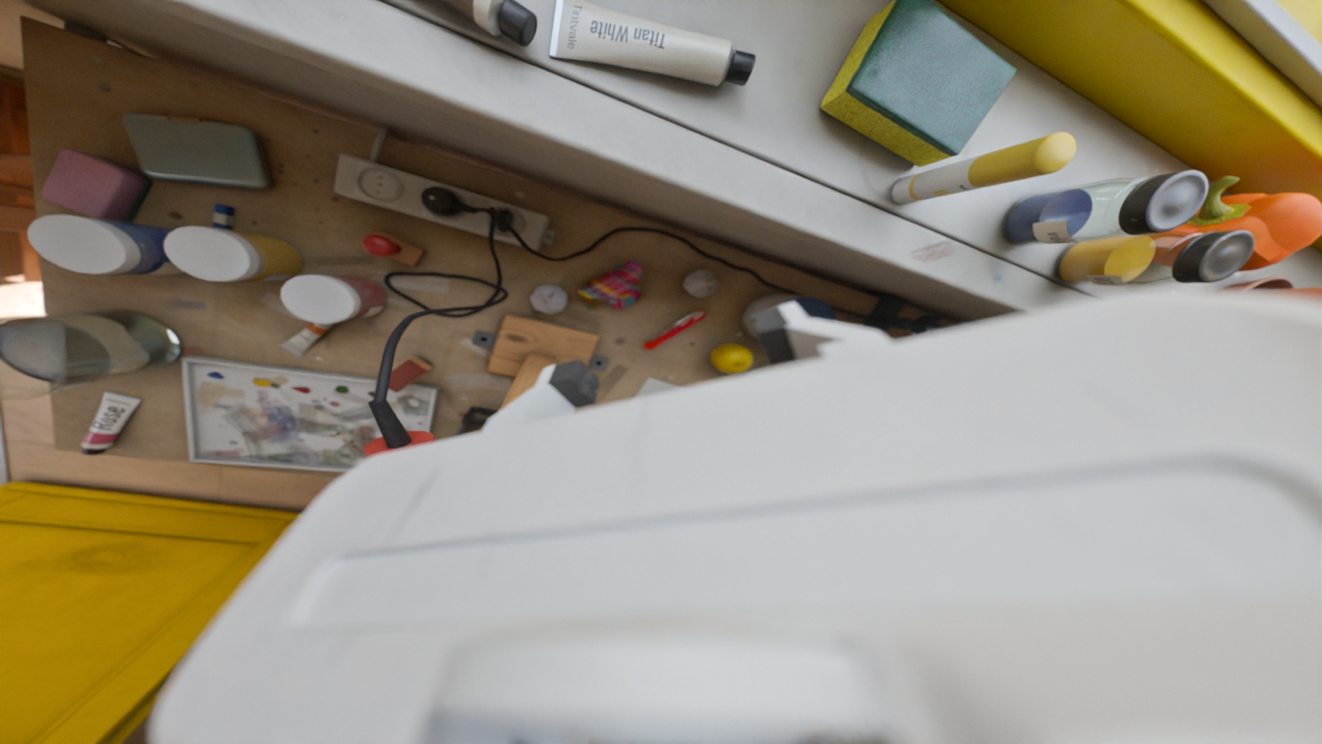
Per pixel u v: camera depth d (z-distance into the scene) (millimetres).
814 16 231
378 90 331
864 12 234
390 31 199
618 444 76
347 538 82
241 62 355
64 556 1038
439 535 73
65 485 1226
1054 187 308
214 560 1155
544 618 54
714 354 586
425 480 90
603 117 232
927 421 55
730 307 600
